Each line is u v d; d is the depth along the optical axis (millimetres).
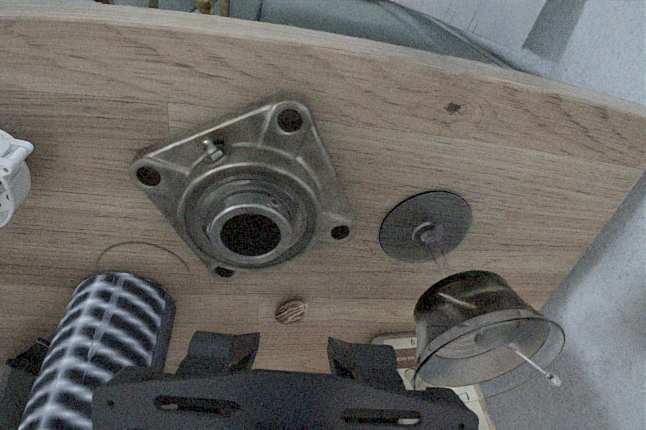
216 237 221
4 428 281
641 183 328
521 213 303
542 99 239
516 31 396
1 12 169
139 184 224
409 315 375
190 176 218
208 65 201
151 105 210
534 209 302
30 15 170
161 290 298
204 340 176
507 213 301
